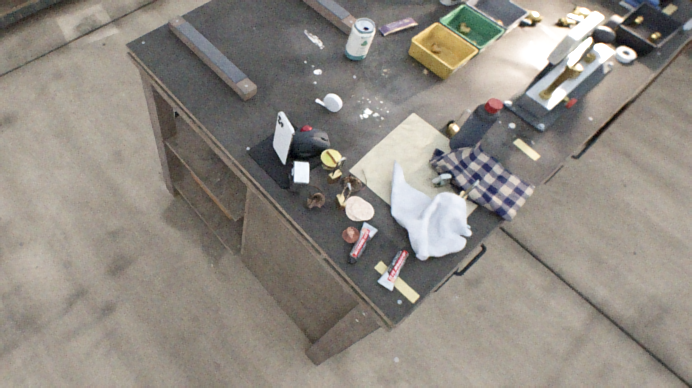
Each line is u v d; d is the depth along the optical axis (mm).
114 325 1817
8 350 1761
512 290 1921
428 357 1778
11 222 2035
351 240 1019
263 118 1204
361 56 1290
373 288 976
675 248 2033
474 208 1078
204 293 1889
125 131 2302
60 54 2565
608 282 1947
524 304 1891
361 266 1000
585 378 1750
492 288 1924
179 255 1972
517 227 2071
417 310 1870
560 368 1766
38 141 2261
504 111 1231
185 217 2064
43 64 2523
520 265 1978
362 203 1068
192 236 2018
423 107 1233
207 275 1929
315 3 1405
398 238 1036
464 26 1364
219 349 1778
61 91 2427
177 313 1845
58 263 1943
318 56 1323
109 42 2620
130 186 2141
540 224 2081
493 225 1057
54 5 2771
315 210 1068
